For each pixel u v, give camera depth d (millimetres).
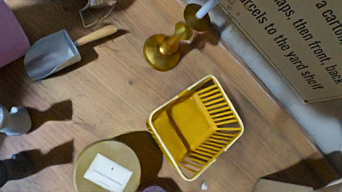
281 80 451
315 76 381
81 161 288
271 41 386
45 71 356
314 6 290
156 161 411
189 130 451
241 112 527
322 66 356
